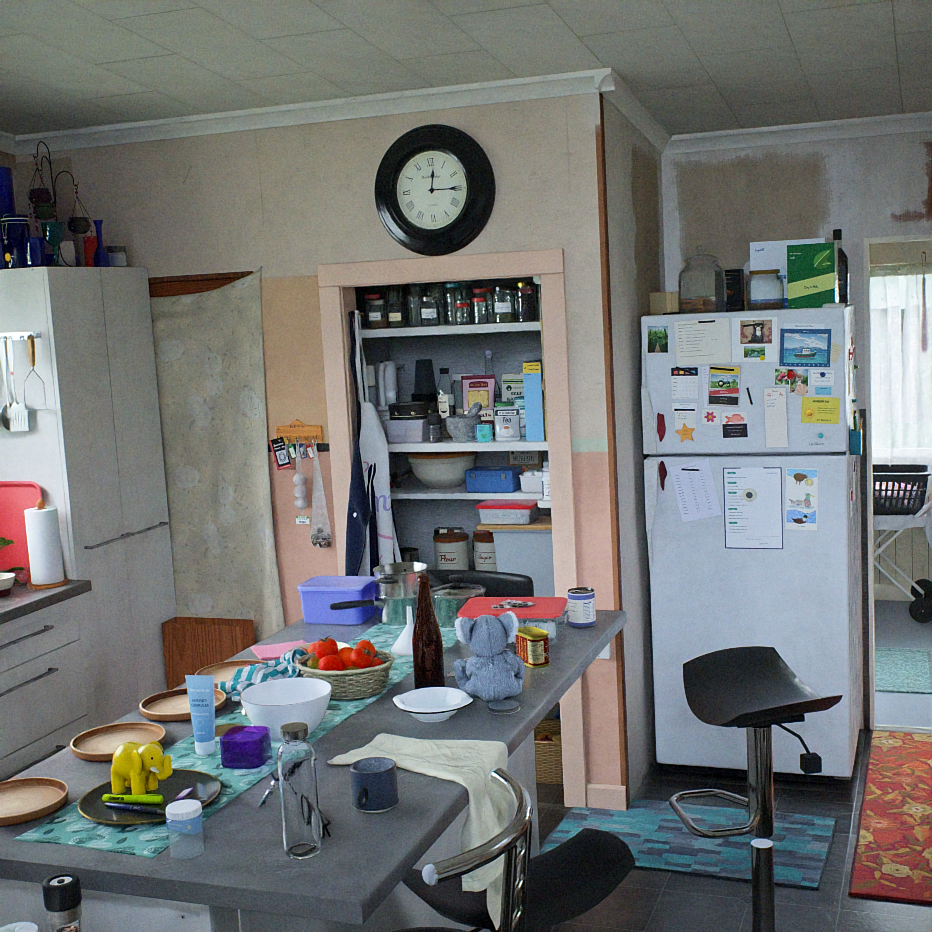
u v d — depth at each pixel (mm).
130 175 4879
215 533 4973
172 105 4546
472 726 2799
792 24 3740
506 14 3615
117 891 2165
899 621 6845
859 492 5121
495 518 4837
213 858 2196
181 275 4864
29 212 5057
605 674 4515
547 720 5055
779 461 4530
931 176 4865
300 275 4696
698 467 4630
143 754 2465
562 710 4569
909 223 4915
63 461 4433
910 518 6761
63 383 4422
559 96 4279
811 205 5027
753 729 3337
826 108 4719
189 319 4891
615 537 4431
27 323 4401
